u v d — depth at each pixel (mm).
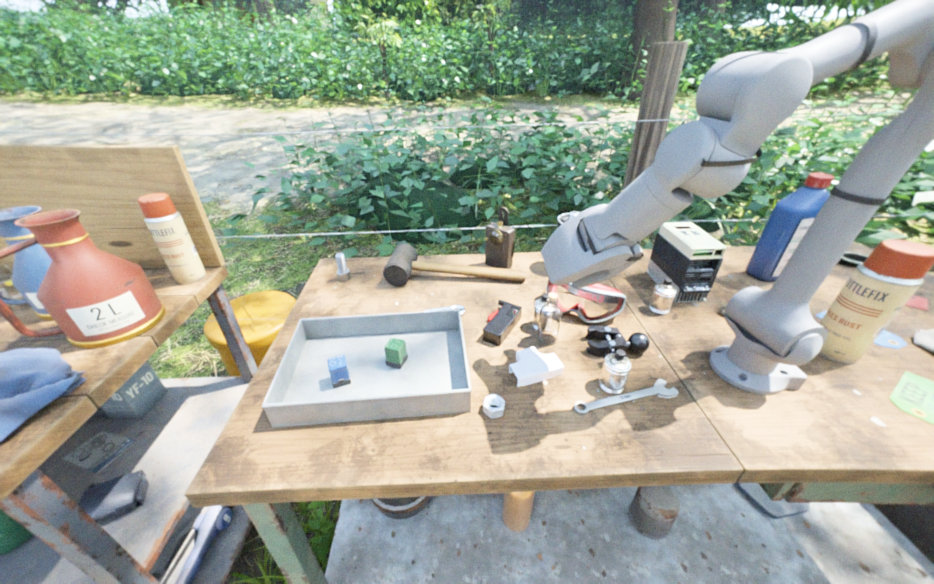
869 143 453
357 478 486
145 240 924
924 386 608
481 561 885
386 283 890
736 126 367
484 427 550
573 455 509
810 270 515
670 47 885
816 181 770
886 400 586
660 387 601
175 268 873
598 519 961
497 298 831
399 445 526
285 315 1534
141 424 1021
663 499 886
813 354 533
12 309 821
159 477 894
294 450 521
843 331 629
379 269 946
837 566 886
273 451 520
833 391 599
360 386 616
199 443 968
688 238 779
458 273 884
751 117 360
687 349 683
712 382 616
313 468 498
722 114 382
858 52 363
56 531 590
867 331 612
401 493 491
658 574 863
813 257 509
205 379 1156
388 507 917
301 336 689
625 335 719
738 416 559
